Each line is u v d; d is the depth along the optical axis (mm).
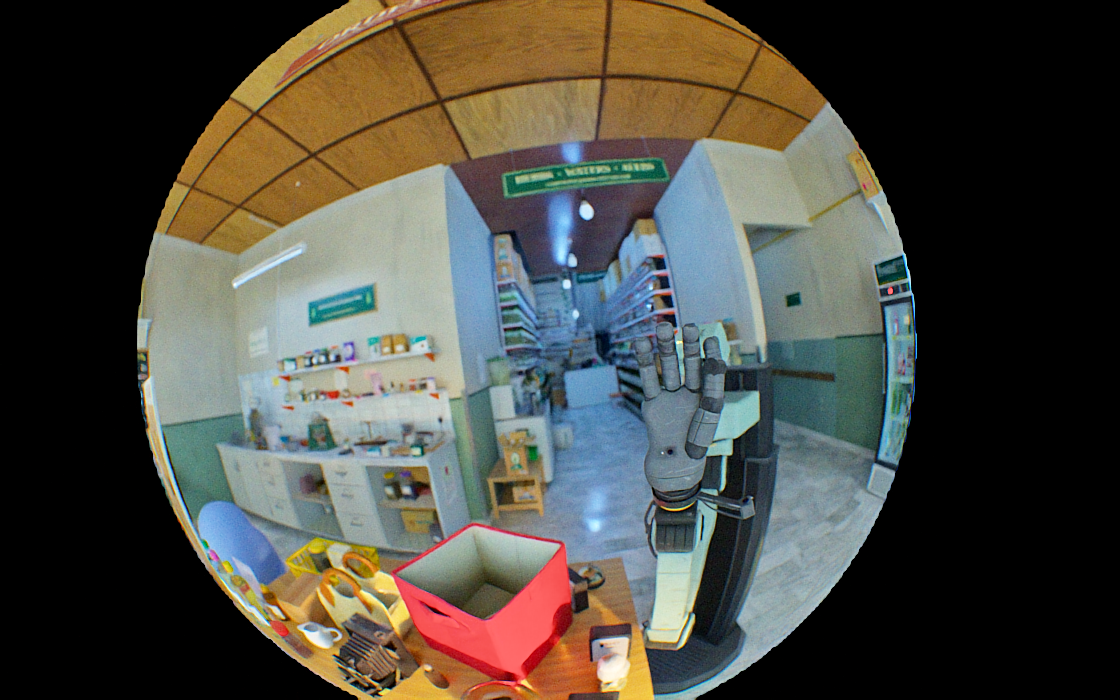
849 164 1130
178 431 1632
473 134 2237
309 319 2759
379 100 1557
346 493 2069
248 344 2902
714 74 1368
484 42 1236
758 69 1061
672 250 3992
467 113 1952
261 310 2876
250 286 2917
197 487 1688
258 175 1743
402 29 943
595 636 422
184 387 1899
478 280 3593
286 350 2810
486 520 2544
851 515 967
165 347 1577
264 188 1956
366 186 2639
